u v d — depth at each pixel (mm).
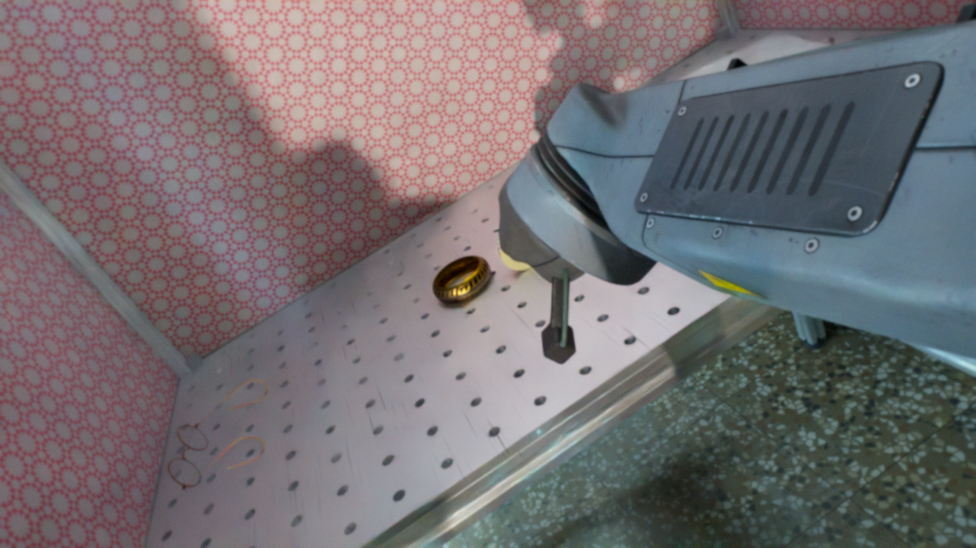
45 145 840
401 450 606
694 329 570
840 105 161
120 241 910
